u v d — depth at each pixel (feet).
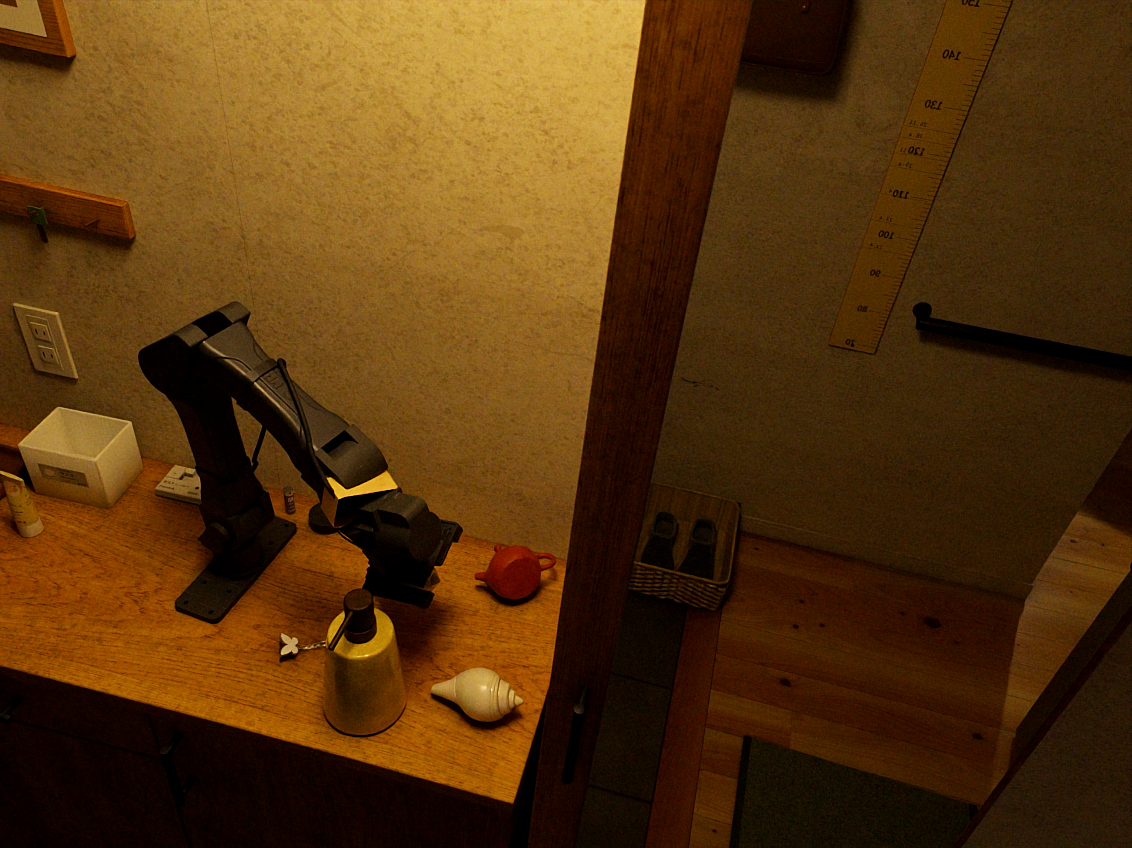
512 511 4.650
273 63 3.483
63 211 4.092
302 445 3.487
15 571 4.416
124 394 4.792
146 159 3.880
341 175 3.704
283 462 4.828
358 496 3.627
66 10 3.558
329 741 3.897
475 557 4.721
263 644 4.224
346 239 3.884
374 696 3.798
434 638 4.327
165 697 3.988
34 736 4.503
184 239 4.088
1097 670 4.363
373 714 3.856
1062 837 5.169
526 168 3.495
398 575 3.856
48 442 4.780
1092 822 5.031
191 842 4.844
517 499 4.590
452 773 3.838
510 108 3.367
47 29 3.566
